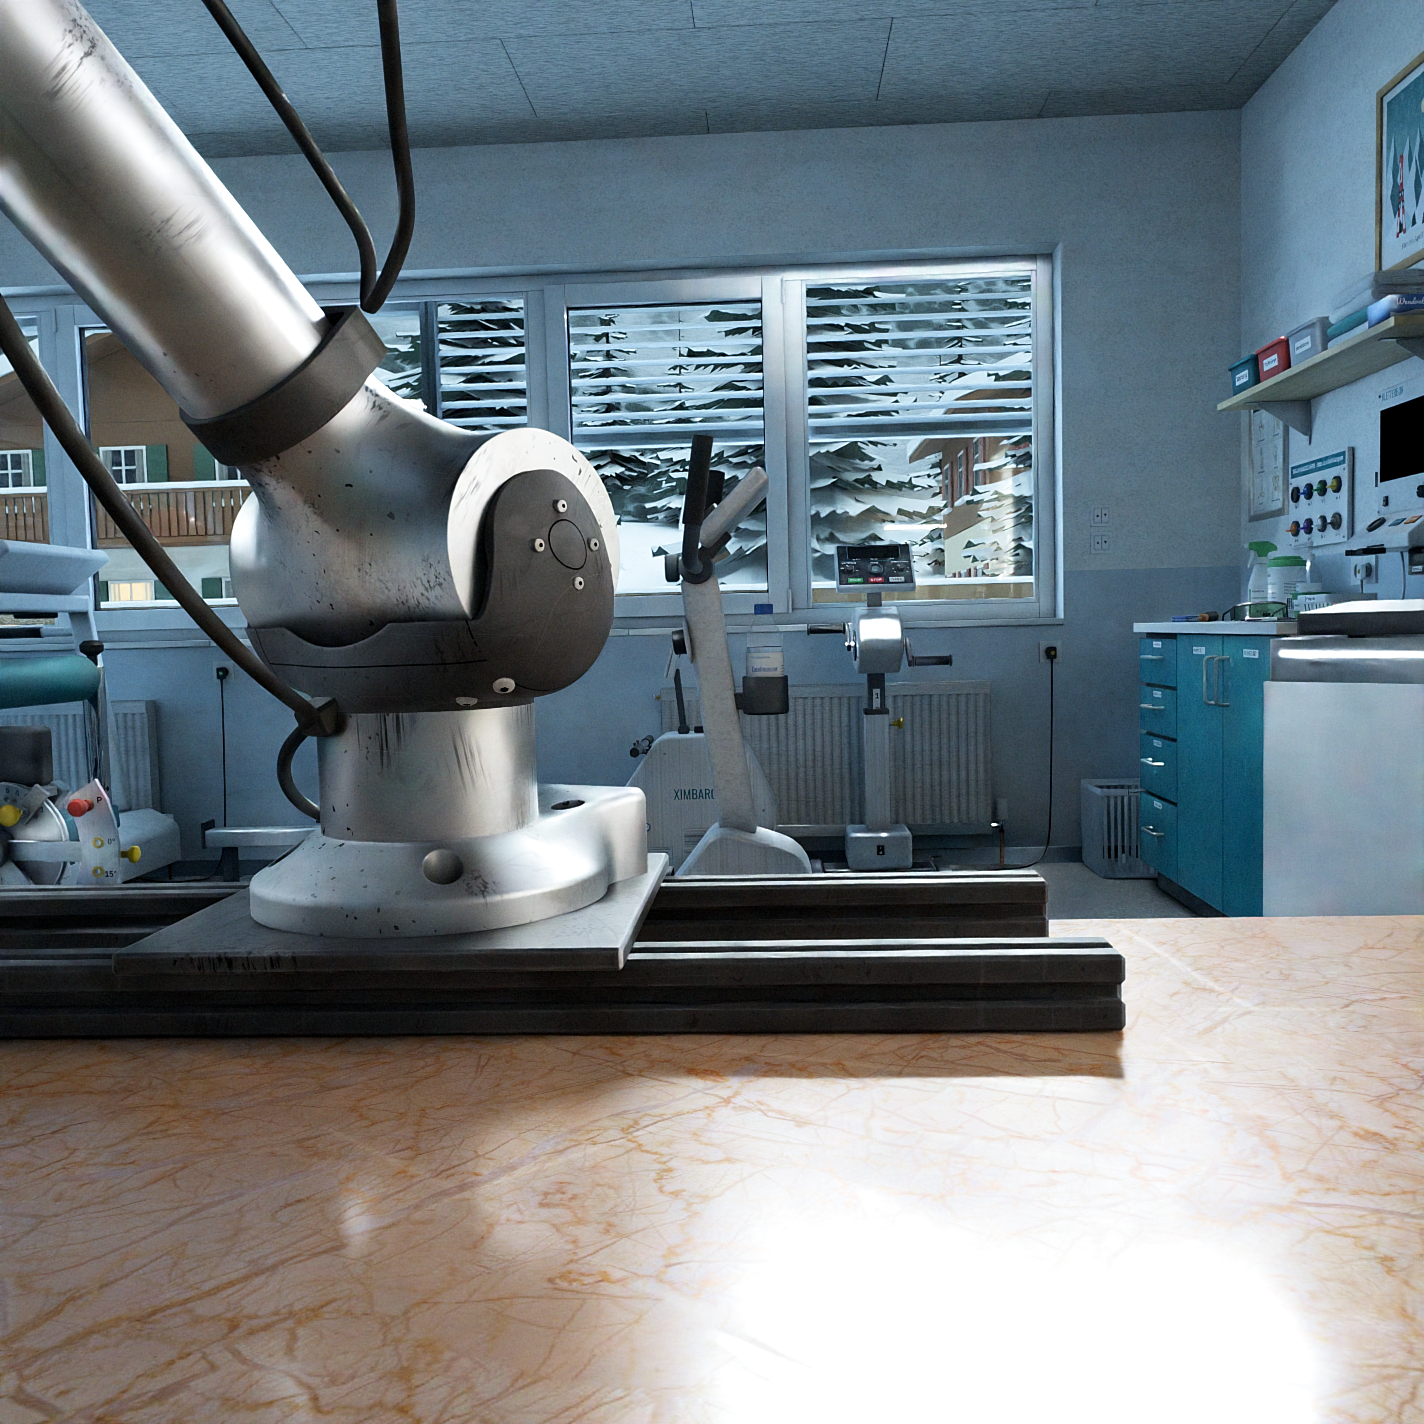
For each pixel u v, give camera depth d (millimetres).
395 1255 216
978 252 4704
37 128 275
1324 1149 249
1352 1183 234
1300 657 837
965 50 4015
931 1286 201
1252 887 3269
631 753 4114
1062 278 4613
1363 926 424
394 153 296
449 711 353
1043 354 4761
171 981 335
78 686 2643
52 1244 223
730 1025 327
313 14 3674
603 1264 211
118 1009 337
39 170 280
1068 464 4656
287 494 338
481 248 4720
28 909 432
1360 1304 193
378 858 347
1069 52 4049
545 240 4705
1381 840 803
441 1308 199
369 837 355
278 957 322
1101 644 4692
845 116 4513
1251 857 3271
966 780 4653
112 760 4685
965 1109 274
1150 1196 231
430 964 320
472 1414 172
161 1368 184
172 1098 293
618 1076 300
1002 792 4749
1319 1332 186
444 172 4709
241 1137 269
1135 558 4665
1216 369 4605
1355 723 812
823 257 4717
